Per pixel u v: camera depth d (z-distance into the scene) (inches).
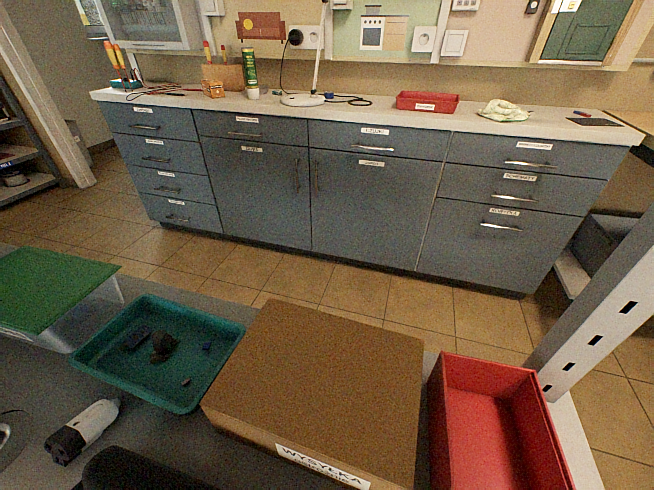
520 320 54.58
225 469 11.97
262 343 13.35
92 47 114.34
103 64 119.36
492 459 12.16
